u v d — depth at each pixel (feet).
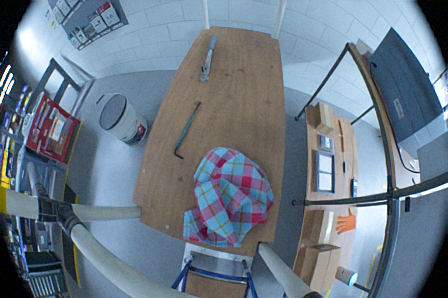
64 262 2.057
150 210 1.003
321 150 2.947
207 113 1.256
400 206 0.470
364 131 3.970
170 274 2.784
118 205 3.344
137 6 2.201
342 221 2.349
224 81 1.372
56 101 3.552
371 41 1.416
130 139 3.530
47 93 6.407
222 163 1.107
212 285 2.088
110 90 4.838
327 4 1.443
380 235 2.497
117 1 1.775
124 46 3.603
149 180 1.080
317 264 1.743
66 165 3.737
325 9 1.588
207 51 1.550
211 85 1.358
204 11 1.475
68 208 0.303
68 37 1.904
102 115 2.823
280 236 3.090
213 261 2.943
